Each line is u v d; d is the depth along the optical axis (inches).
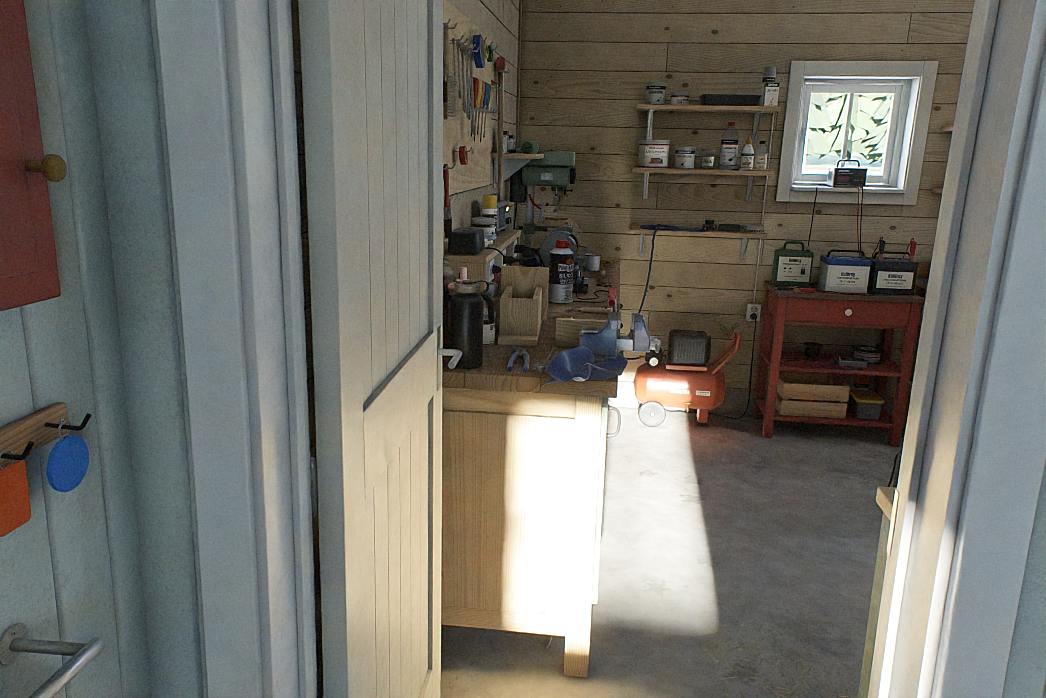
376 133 51.94
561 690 90.79
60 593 36.09
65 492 35.92
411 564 69.71
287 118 39.30
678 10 168.76
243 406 38.61
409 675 71.35
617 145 176.54
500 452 87.66
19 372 32.77
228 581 40.96
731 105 163.67
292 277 40.89
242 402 38.54
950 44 164.52
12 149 27.45
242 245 37.27
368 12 49.03
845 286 166.36
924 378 38.33
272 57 38.24
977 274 34.55
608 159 177.46
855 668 96.58
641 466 155.20
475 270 105.06
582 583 90.23
